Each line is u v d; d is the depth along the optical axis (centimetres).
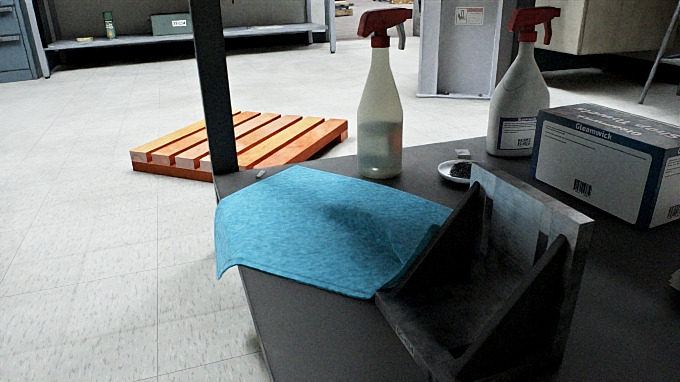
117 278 91.2
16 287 88.9
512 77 88.8
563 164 76.9
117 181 137.6
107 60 382.1
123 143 171.5
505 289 47.7
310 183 84.1
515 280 45.9
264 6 410.3
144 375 67.9
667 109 196.4
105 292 87.0
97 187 133.8
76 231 109.5
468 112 197.2
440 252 50.8
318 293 54.9
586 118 74.2
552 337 41.9
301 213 73.3
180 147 143.6
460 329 46.1
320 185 83.1
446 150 99.1
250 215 73.1
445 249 50.9
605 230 66.2
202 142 150.4
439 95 223.2
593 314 49.7
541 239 42.1
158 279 90.7
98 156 159.0
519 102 89.2
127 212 118.3
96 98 246.0
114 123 197.9
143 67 338.3
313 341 47.5
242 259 61.4
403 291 51.2
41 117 212.9
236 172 90.9
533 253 42.7
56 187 134.8
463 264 52.6
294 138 150.8
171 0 384.3
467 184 82.6
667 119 182.4
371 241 64.8
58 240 105.7
